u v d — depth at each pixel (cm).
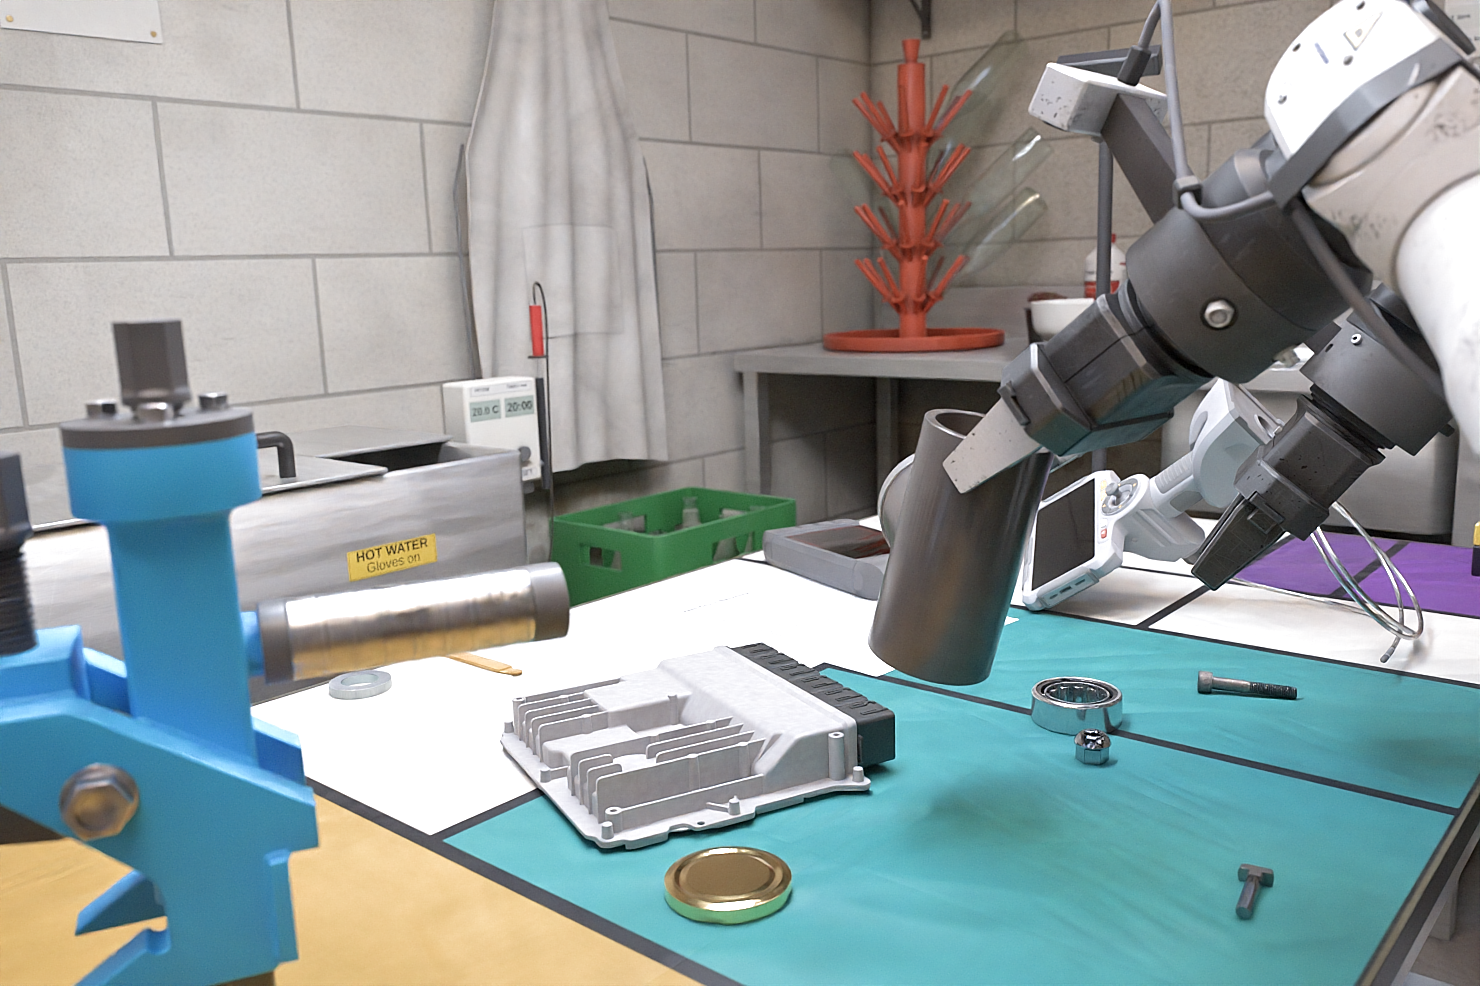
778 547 133.3
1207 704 89.6
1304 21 234.3
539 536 233.5
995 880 65.2
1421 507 187.5
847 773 77.6
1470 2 215.9
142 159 171.2
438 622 47.9
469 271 215.3
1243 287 52.7
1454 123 42.2
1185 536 112.5
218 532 43.3
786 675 86.9
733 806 72.1
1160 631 107.4
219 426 42.6
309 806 44.5
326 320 195.2
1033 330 252.5
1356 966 56.2
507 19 207.5
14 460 42.1
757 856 66.8
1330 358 75.2
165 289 175.4
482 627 48.6
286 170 187.6
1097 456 155.6
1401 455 188.1
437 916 63.4
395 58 200.0
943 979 56.3
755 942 59.9
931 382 303.5
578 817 72.6
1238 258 52.4
